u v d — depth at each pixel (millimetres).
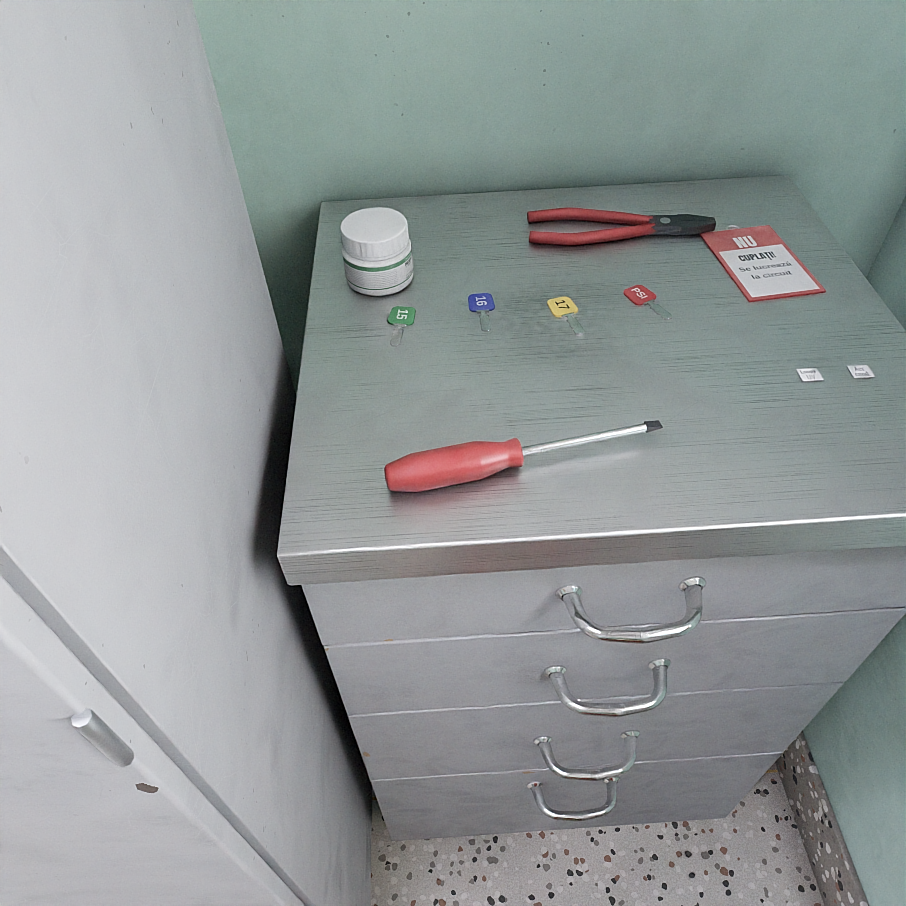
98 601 277
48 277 255
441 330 610
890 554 540
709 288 638
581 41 670
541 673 660
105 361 296
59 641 252
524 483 496
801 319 605
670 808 1010
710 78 702
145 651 317
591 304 627
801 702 747
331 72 678
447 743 777
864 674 947
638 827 1153
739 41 678
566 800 955
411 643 603
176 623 354
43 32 263
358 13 643
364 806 992
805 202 729
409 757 803
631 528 468
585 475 499
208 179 453
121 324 313
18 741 281
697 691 716
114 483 297
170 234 380
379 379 571
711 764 878
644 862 1119
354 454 519
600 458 509
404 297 643
